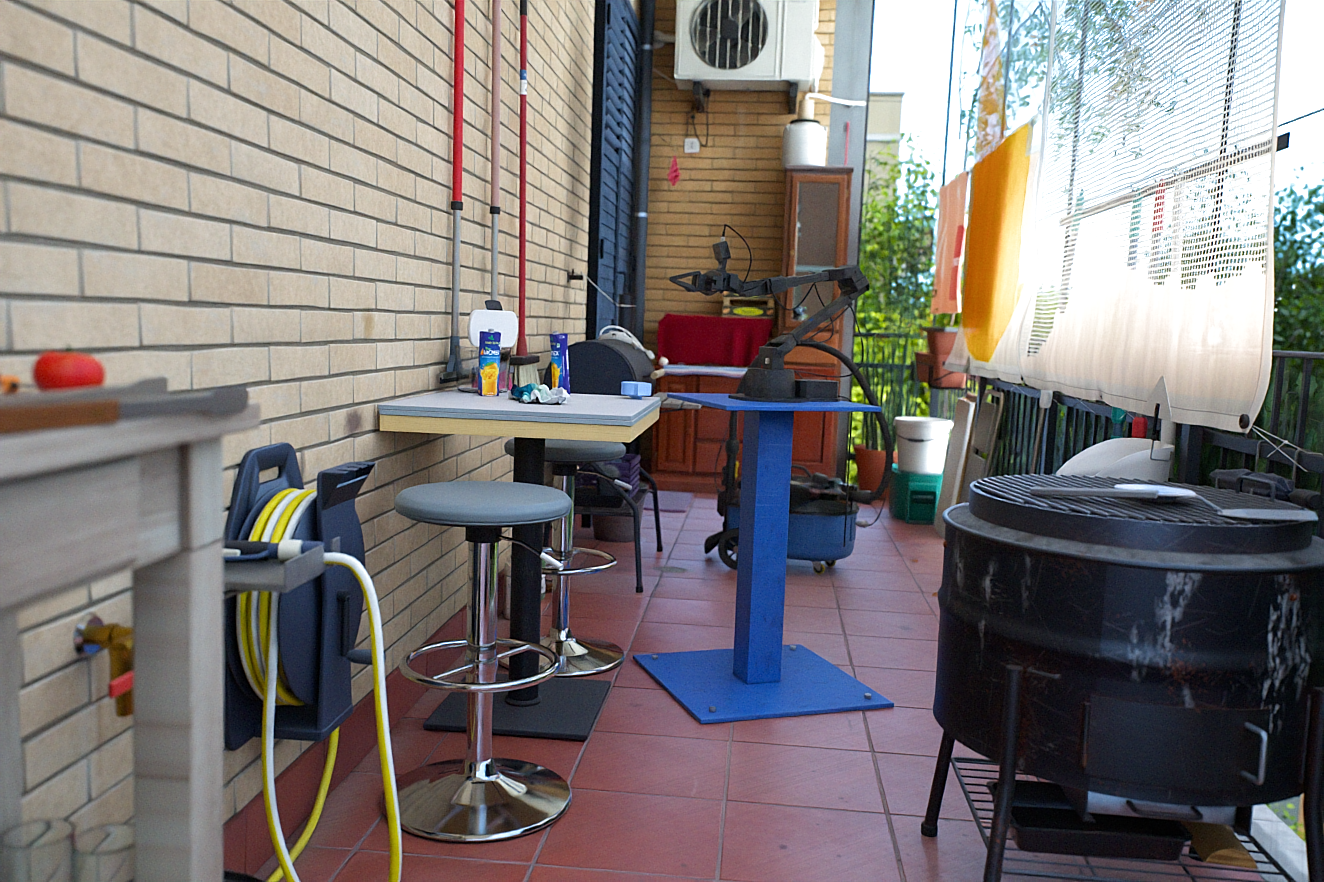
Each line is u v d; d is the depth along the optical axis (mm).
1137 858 1744
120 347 1483
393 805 1672
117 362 1469
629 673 3098
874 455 6373
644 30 6452
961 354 4882
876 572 4504
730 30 6139
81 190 1388
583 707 2762
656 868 2004
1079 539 1643
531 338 3978
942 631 1879
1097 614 1601
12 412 769
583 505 4161
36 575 823
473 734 2217
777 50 6135
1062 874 1690
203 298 1680
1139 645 1582
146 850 1095
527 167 3790
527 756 2490
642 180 6543
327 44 2096
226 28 1716
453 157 2886
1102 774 1612
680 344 6496
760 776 2426
